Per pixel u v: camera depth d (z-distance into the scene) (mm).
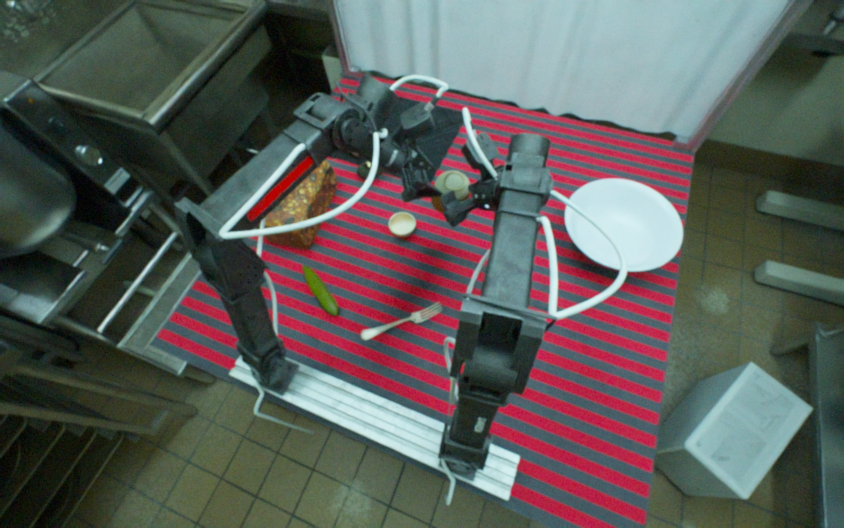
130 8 1495
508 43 1087
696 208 1920
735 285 1725
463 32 1112
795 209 1784
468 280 962
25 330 1573
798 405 1199
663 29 922
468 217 1047
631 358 851
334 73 1581
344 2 1167
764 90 1659
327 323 933
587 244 958
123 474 1530
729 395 1225
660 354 851
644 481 744
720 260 1785
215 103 1316
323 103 555
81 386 1096
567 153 1127
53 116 1122
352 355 894
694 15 875
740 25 870
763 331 1626
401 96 1283
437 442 761
